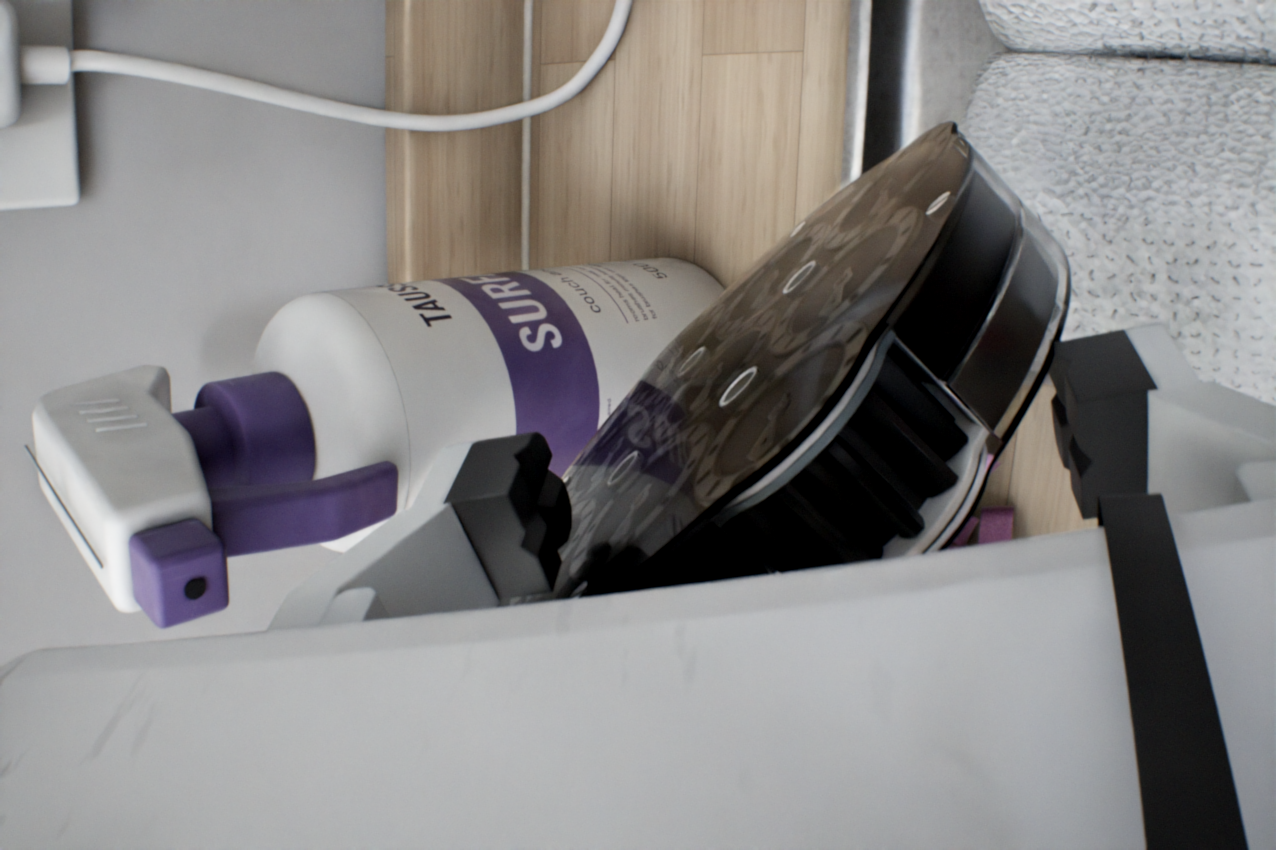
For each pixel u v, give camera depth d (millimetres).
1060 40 210
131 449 201
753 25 314
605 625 84
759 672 74
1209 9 181
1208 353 195
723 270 342
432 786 74
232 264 331
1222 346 193
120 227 297
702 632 80
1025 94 212
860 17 267
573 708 77
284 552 371
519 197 400
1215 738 51
